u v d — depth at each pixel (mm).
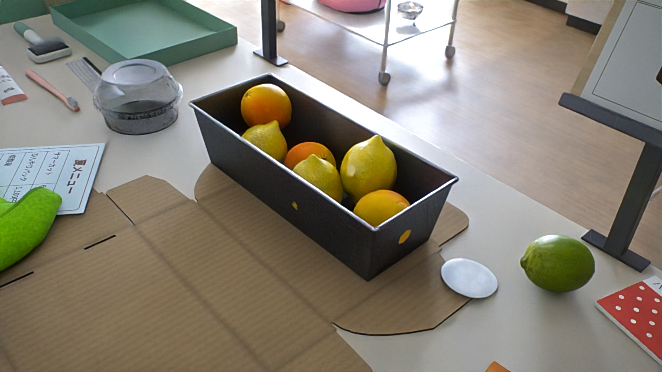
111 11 1161
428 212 606
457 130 2399
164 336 543
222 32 1029
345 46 3017
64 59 994
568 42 3149
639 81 463
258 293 588
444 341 552
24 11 1172
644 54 460
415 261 631
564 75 2831
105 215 675
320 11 2844
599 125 2467
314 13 2828
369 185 622
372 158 619
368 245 563
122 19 1131
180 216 678
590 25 3238
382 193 602
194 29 1104
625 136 2404
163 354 527
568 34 3236
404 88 2674
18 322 550
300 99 746
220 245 641
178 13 1164
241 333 548
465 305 588
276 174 634
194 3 3427
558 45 3113
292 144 783
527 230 682
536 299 597
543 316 580
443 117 2479
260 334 548
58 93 884
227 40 1045
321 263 624
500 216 701
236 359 525
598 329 569
